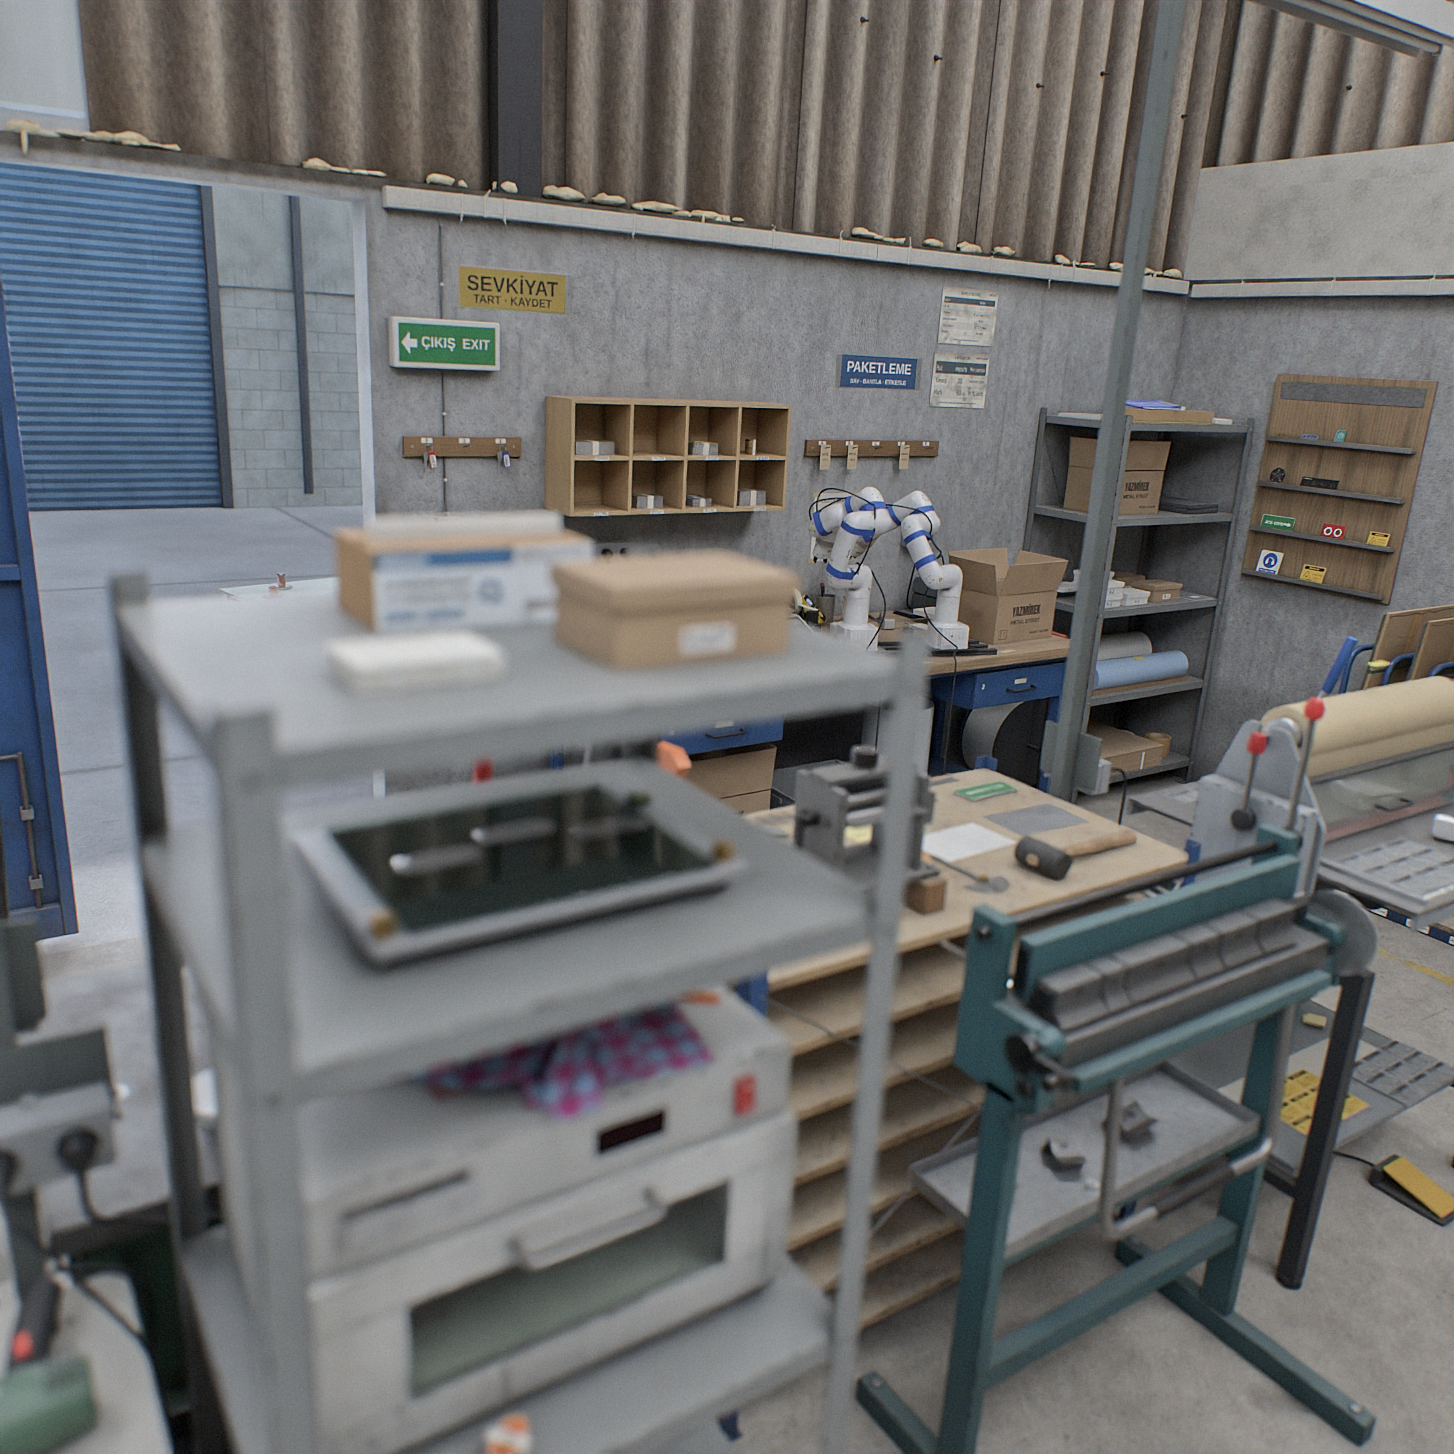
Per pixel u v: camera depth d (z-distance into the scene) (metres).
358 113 3.331
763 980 1.826
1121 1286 2.142
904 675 1.063
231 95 3.170
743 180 4.087
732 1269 1.262
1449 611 4.483
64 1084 1.269
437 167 3.529
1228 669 5.416
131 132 3.042
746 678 1.004
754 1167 1.238
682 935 1.071
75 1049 1.265
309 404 12.499
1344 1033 2.344
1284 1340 2.382
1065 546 5.374
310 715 0.845
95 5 2.979
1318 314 4.878
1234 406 5.237
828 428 4.471
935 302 4.587
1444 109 4.440
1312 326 4.905
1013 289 4.787
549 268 3.714
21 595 3.337
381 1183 1.012
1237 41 5.060
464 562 1.110
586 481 3.977
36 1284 1.241
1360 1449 2.147
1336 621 4.970
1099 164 4.965
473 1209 1.074
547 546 1.152
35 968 1.258
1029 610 4.444
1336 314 4.817
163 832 1.226
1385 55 4.623
